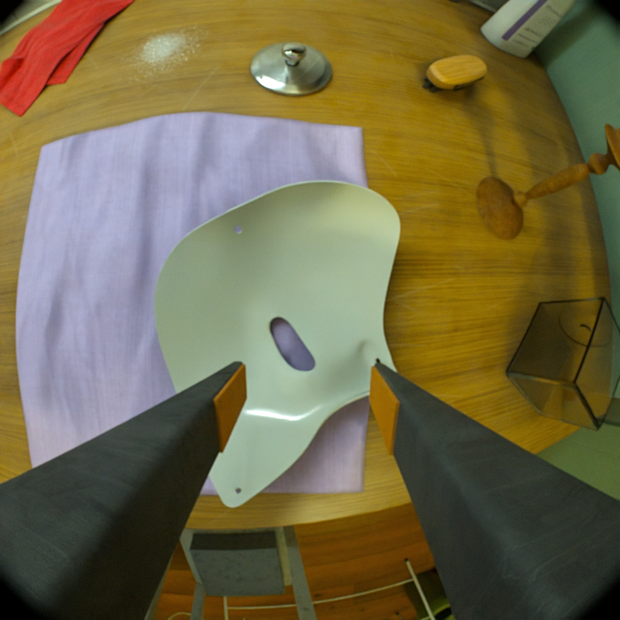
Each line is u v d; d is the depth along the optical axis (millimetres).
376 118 219
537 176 249
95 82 181
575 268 252
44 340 167
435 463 51
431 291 217
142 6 189
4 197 163
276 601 1009
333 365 185
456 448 51
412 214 218
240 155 199
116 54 184
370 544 1101
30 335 165
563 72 252
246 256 175
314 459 196
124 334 180
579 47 198
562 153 264
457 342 219
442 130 230
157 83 191
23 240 167
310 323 195
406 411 73
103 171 181
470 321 222
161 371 183
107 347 177
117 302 180
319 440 197
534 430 232
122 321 181
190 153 192
